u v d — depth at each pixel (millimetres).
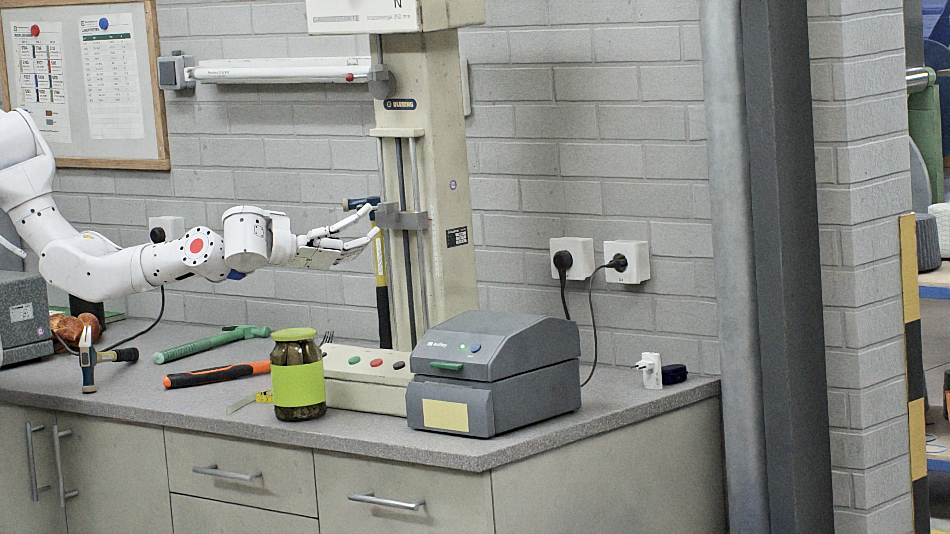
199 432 4468
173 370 4923
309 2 4417
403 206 4428
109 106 5555
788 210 4136
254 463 4370
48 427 4809
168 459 4548
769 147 4108
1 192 4292
